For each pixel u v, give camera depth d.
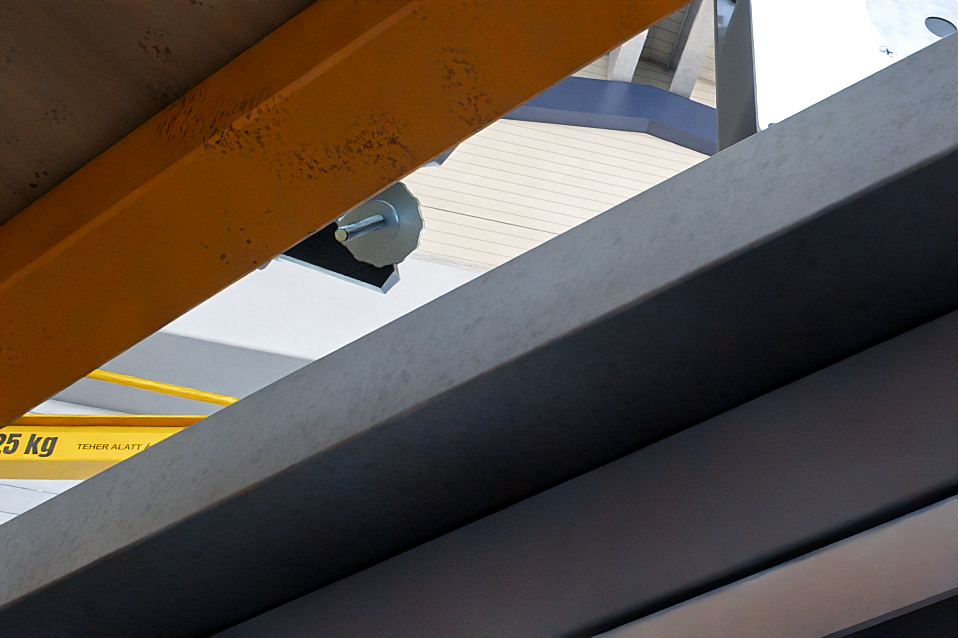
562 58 0.297
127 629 0.447
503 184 4.937
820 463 0.354
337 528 0.414
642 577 0.363
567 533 0.388
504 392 0.377
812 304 0.359
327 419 0.400
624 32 0.294
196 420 2.986
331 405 0.403
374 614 0.411
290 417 0.411
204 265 0.333
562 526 0.391
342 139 0.309
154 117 0.341
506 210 4.856
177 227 0.324
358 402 0.396
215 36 0.331
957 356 0.351
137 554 0.420
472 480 0.402
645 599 0.358
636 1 0.289
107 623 0.444
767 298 0.357
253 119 0.305
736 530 0.355
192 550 0.419
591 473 0.398
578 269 0.378
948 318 0.360
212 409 3.791
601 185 5.092
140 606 0.438
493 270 0.400
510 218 4.834
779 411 0.373
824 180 0.345
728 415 0.382
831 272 0.352
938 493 0.331
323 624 0.421
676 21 5.550
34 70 0.335
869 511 0.337
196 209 0.321
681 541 0.363
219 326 3.647
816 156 0.352
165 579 0.429
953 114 0.334
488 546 0.402
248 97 0.310
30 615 0.440
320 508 0.408
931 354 0.356
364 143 0.310
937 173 0.332
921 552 0.307
